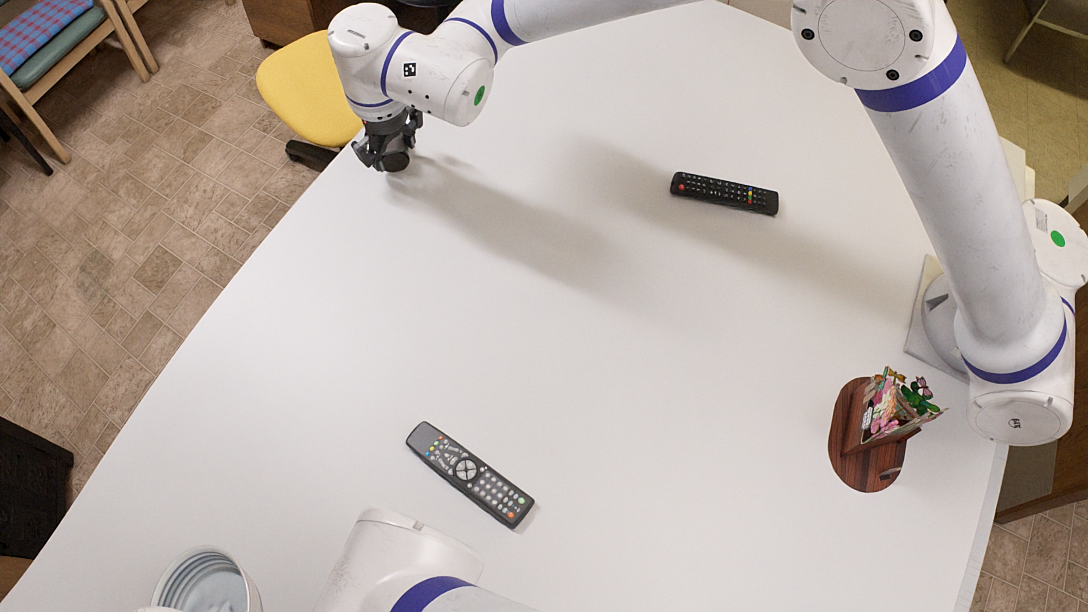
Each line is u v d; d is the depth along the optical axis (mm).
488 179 1153
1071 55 2681
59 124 2282
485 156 1180
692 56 1331
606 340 1004
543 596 816
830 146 1216
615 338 1006
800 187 1161
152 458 885
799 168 1184
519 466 905
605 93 1266
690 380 973
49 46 1891
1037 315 624
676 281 1057
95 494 847
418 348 992
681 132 1219
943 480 886
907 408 857
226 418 925
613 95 1263
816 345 1003
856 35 450
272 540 838
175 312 1854
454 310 1025
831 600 804
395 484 888
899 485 885
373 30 819
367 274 1055
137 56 2268
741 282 1058
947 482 883
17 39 1868
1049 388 655
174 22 2587
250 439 911
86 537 811
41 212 2048
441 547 413
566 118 1229
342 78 878
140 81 2389
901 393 853
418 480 892
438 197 1133
